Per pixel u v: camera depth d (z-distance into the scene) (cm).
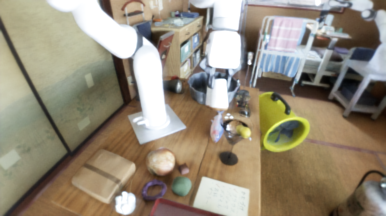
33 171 119.5
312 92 240.3
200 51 319.7
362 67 174.3
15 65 98.3
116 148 66.1
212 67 53.2
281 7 284.8
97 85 163.9
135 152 64.6
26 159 113.5
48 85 118.1
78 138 152.3
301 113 200.1
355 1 170.1
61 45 121.8
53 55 117.6
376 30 259.8
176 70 229.1
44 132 124.1
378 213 76.8
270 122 136.8
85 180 50.9
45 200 115.6
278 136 145.1
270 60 252.0
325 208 112.0
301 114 198.5
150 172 56.9
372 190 80.3
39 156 122.7
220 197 50.4
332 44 210.1
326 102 219.6
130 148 66.2
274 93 148.3
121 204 47.1
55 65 120.4
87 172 53.1
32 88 107.8
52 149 132.5
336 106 212.3
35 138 118.0
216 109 55.0
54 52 117.8
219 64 52.0
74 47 132.6
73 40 130.5
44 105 117.6
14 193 107.7
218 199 50.0
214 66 51.9
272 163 143.7
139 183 54.4
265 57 254.0
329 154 150.2
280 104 145.5
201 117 81.8
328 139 165.4
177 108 87.6
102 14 49.4
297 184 127.6
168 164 55.3
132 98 224.1
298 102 219.1
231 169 58.8
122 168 54.3
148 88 63.1
